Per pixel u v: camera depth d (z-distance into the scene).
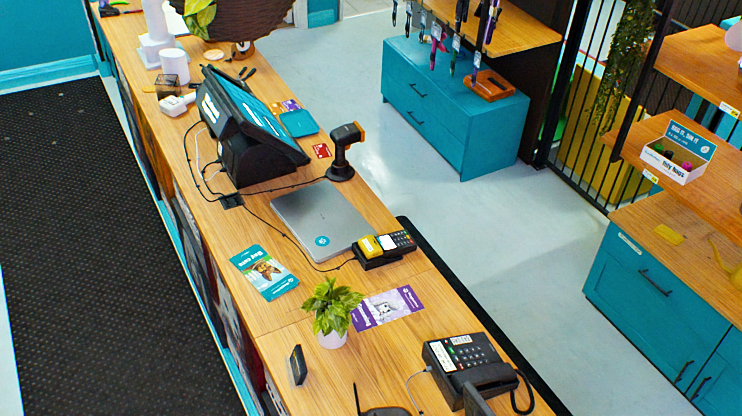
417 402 1.544
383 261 1.858
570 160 3.765
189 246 2.533
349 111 4.168
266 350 1.634
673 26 2.714
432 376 1.592
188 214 2.436
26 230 3.205
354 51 4.778
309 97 4.269
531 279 3.136
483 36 2.990
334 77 4.480
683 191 2.277
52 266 3.035
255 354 1.850
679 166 2.384
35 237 3.171
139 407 2.512
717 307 2.306
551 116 3.569
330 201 2.048
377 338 1.680
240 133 2.054
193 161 2.197
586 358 2.801
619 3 5.694
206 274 2.319
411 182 3.652
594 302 2.935
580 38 3.222
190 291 2.965
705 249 2.521
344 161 2.139
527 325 2.921
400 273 1.857
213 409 2.522
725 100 2.008
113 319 2.823
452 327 1.720
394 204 3.502
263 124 1.962
